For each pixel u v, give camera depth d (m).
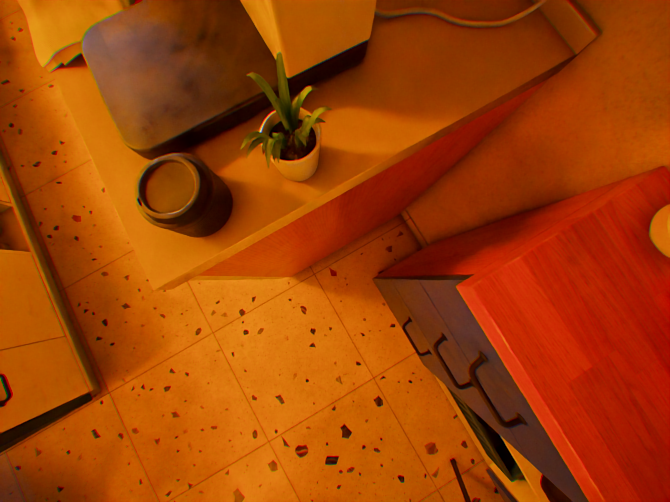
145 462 1.108
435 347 0.564
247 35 0.312
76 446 1.117
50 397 0.913
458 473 1.025
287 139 0.274
